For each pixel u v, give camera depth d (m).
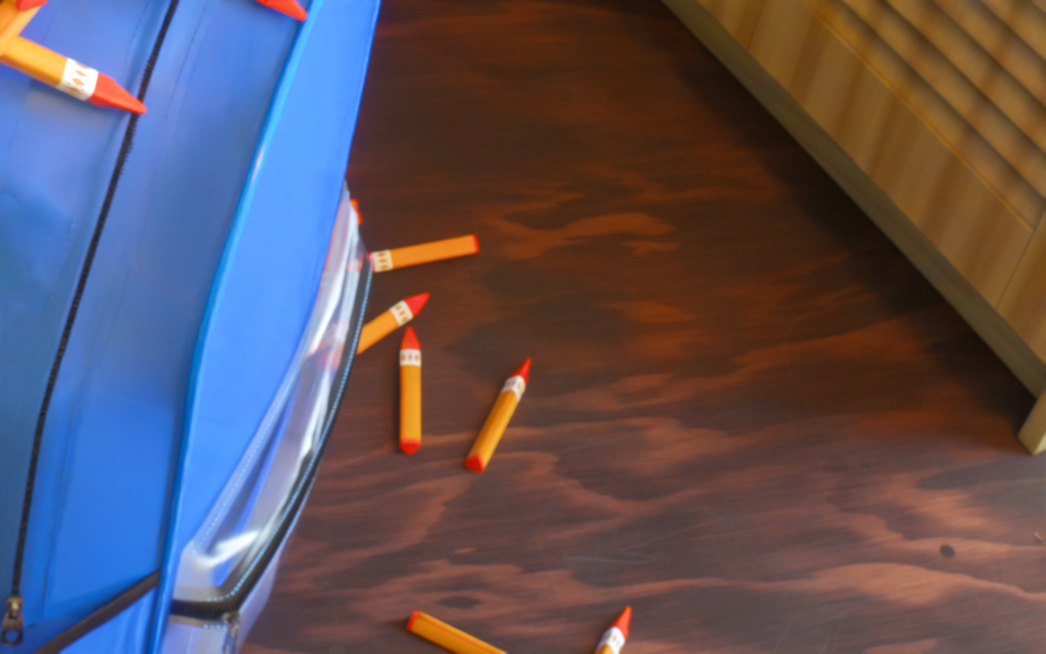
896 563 1.143
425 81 1.478
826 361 1.279
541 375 1.251
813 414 1.239
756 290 1.329
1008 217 1.187
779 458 1.207
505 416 1.209
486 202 1.378
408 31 1.524
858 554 1.147
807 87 1.351
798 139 1.458
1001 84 1.184
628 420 1.225
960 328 1.313
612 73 1.507
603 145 1.438
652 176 1.415
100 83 0.754
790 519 1.167
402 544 1.134
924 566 1.141
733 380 1.259
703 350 1.279
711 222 1.381
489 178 1.398
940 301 1.333
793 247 1.367
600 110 1.470
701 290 1.325
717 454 1.207
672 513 1.166
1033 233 1.170
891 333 1.304
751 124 1.473
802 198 1.410
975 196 1.213
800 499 1.181
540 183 1.399
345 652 1.070
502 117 1.453
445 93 1.469
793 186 1.419
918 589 1.127
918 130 1.253
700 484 1.186
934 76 1.235
